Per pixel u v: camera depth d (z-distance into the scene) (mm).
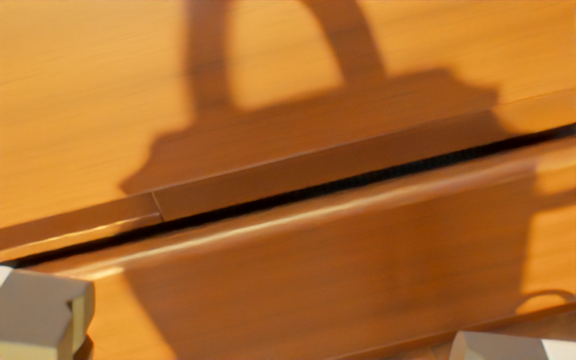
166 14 364
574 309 642
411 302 559
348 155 477
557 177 488
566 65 425
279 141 430
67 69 376
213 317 534
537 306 589
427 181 483
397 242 509
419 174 488
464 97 429
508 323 641
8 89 379
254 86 401
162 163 428
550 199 503
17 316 96
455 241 517
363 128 433
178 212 489
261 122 419
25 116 392
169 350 553
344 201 484
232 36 378
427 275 539
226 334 550
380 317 566
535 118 480
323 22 380
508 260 542
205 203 487
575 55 421
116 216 490
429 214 494
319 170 482
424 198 483
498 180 483
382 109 426
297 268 511
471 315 583
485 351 102
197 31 373
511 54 413
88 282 105
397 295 550
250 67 392
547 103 473
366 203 483
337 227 489
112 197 440
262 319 545
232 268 501
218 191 481
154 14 363
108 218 490
